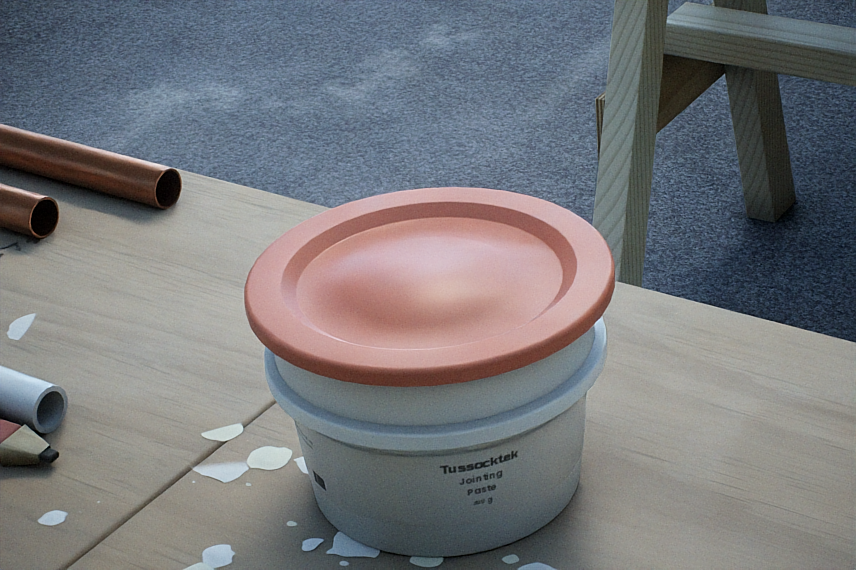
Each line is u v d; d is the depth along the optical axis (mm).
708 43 2264
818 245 2534
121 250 737
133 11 3363
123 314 698
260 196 764
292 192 2767
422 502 557
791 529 568
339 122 2942
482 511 560
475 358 528
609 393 633
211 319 690
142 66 3168
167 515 597
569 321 539
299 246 586
